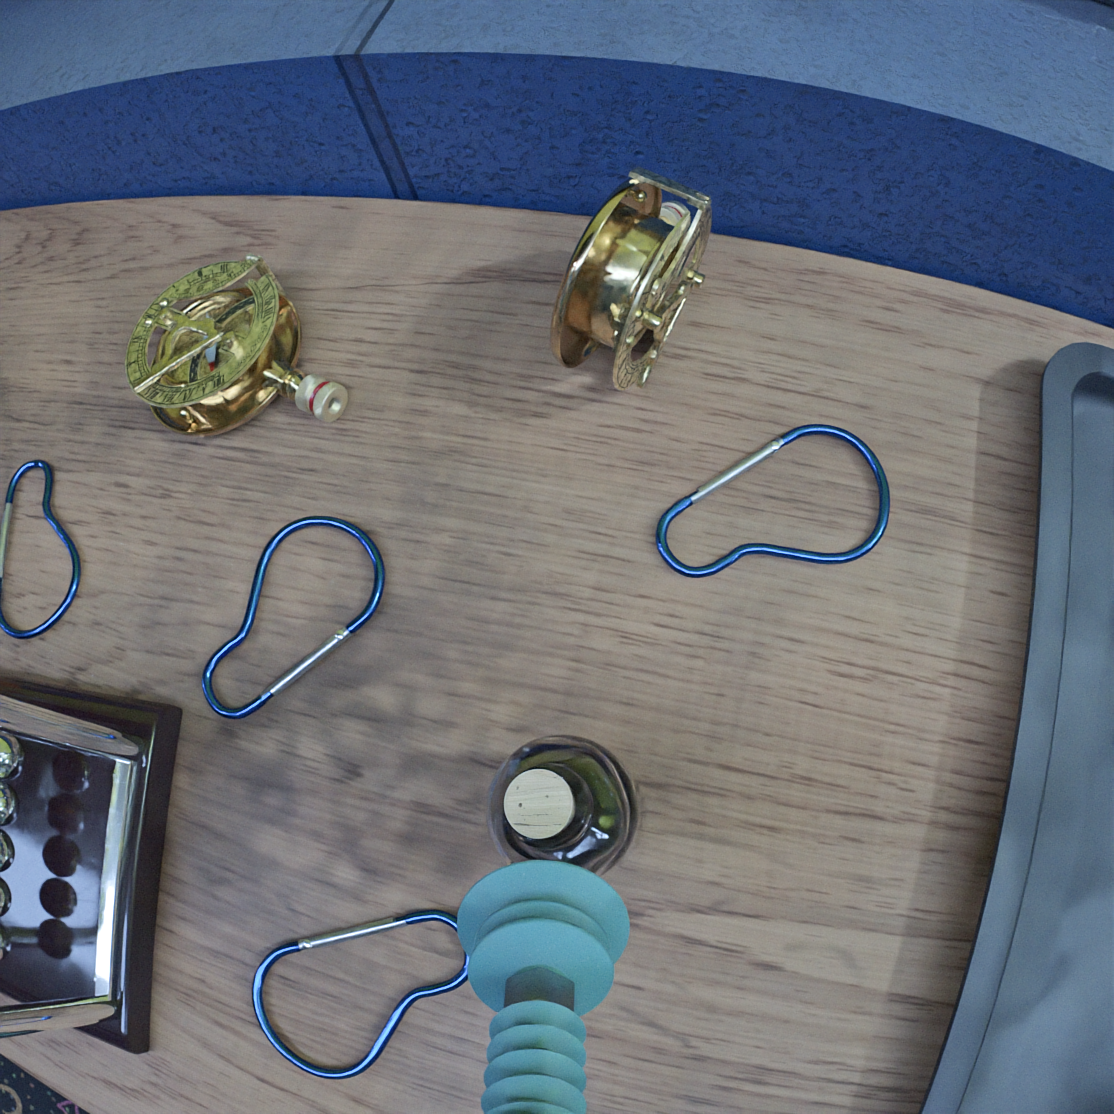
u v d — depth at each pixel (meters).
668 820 0.282
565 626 0.307
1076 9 0.267
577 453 0.327
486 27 0.288
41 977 0.271
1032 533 0.293
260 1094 0.267
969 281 0.331
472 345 0.348
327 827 0.296
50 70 0.341
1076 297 0.312
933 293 0.329
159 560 0.338
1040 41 0.260
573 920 0.150
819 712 0.286
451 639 0.311
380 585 0.315
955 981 0.251
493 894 0.156
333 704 0.310
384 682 0.310
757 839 0.276
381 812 0.296
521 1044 0.125
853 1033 0.251
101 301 0.390
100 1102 0.270
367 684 0.310
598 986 0.147
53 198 0.426
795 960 0.262
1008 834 0.244
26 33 0.368
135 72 0.320
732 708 0.291
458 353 0.347
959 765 0.273
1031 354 0.315
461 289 0.357
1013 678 0.279
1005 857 0.242
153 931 0.288
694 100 0.284
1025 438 0.305
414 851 0.290
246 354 0.326
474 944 0.154
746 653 0.296
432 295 0.358
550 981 0.139
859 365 0.323
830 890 0.268
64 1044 0.279
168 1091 0.270
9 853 0.265
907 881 0.264
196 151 0.371
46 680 0.329
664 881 0.276
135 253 0.396
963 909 0.258
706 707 0.292
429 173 0.362
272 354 0.354
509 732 0.299
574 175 0.343
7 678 0.317
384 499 0.332
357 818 0.296
